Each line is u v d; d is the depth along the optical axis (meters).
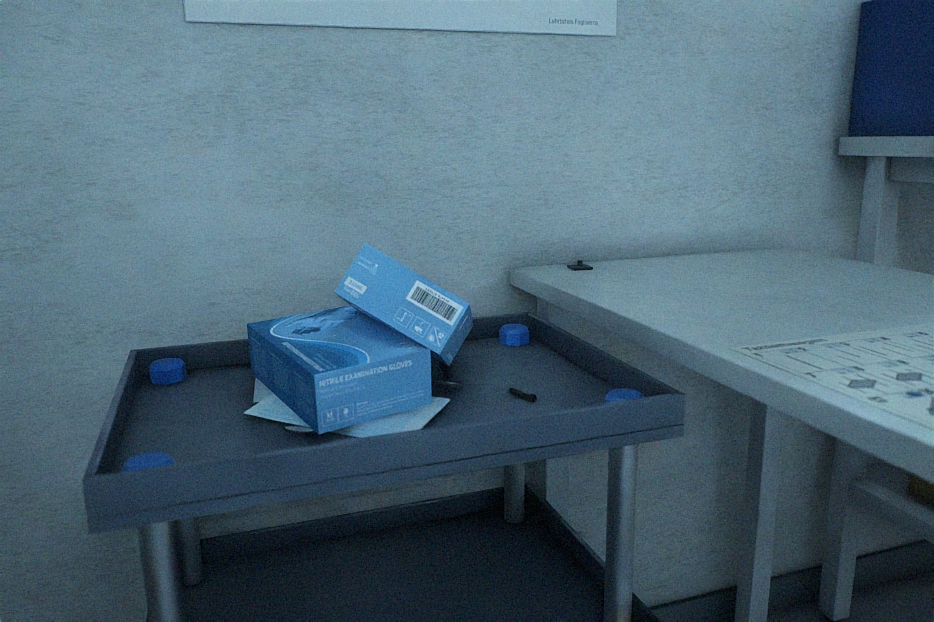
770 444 1.247
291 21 0.942
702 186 1.199
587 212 1.141
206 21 0.910
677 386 1.269
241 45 0.932
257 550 0.949
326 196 1.006
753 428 1.265
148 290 0.958
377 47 0.986
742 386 0.621
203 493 0.553
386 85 1.001
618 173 1.144
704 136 1.180
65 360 0.944
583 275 1.026
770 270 1.044
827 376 0.584
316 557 0.938
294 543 0.964
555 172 1.109
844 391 0.550
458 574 0.897
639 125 1.138
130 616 1.044
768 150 1.225
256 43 0.937
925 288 0.909
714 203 1.213
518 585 0.874
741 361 0.628
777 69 1.197
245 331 1.010
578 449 0.655
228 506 0.562
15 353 0.923
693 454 1.313
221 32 0.921
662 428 0.680
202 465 0.549
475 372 0.849
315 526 0.968
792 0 1.178
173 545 0.587
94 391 0.963
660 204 1.180
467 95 1.040
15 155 0.878
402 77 1.005
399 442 0.597
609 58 1.098
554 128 1.093
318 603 0.845
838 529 1.362
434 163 1.046
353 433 0.671
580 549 0.909
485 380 0.821
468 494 1.035
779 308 0.816
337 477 0.586
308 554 0.945
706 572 1.384
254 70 0.943
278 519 1.085
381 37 0.985
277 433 0.681
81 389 0.958
